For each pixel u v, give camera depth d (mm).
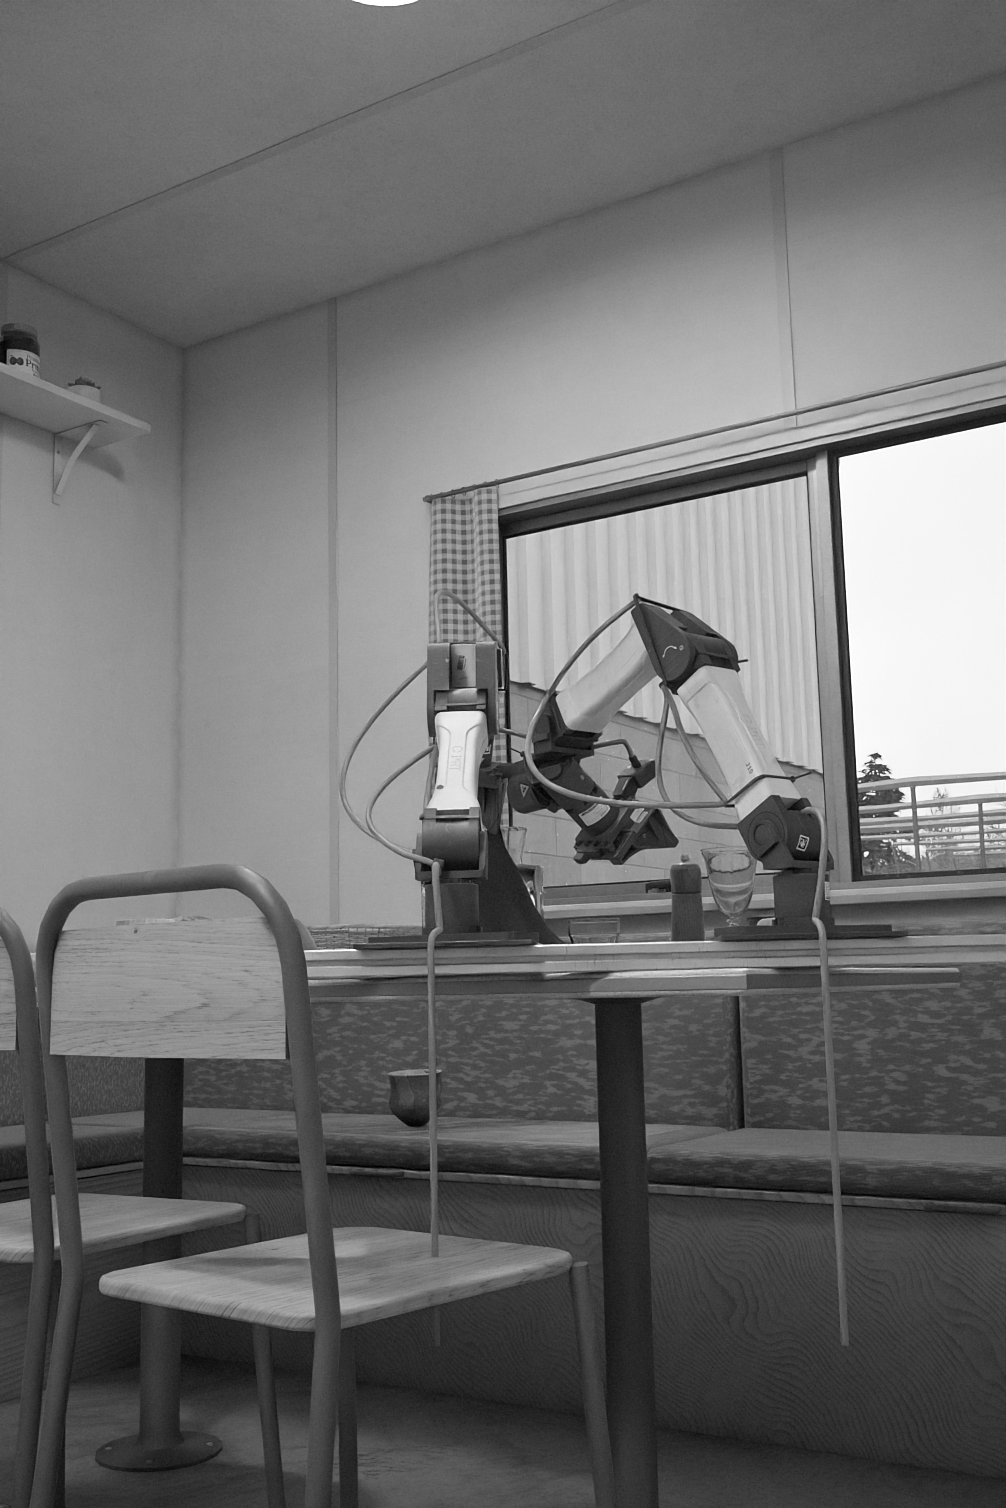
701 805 1760
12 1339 2754
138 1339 3006
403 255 3654
